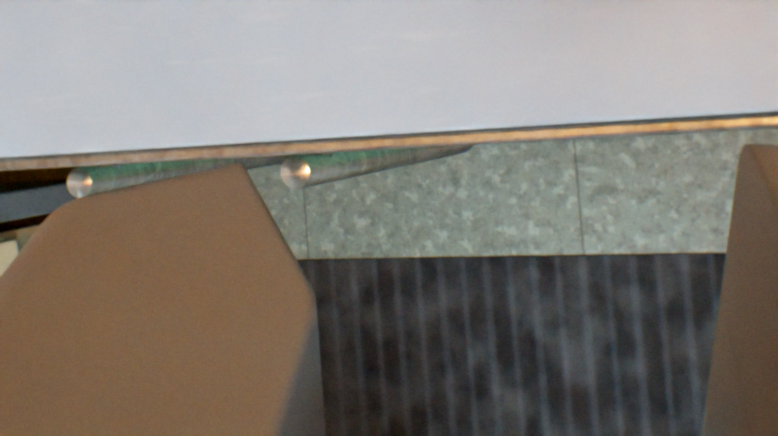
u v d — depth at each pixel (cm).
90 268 8.7
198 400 7.1
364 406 133.2
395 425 131.7
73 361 7.6
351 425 133.8
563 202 124.9
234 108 36.6
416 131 34.3
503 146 127.5
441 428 129.6
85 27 38.8
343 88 35.2
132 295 8.3
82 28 38.9
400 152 51.2
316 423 8.1
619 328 122.2
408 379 131.2
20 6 39.9
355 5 35.1
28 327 8.1
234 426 6.8
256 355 7.5
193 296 8.2
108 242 9.1
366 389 133.1
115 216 9.5
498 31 33.3
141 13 38.0
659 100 31.5
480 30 33.5
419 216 131.2
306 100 35.6
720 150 118.7
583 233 124.0
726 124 30.9
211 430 6.8
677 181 120.3
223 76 36.8
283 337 7.6
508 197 127.2
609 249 122.9
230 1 36.7
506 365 126.8
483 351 127.8
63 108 39.1
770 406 9.2
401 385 131.5
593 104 32.2
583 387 123.5
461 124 33.7
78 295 8.4
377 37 34.8
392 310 132.1
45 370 7.6
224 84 36.7
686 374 119.5
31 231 145.4
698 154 119.5
